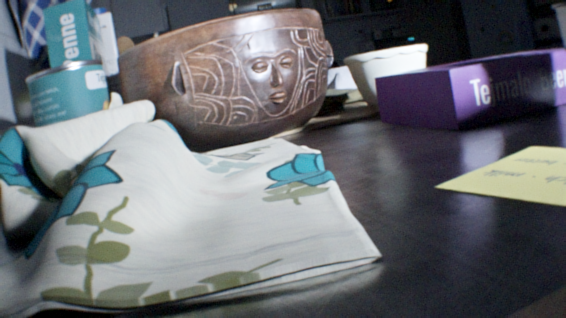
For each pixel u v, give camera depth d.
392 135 0.377
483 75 0.333
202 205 0.235
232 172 0.316
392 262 0.140
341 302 0.122
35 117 0.380
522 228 0.140
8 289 0.153
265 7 9.031
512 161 0.220
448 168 0.236
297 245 0.154
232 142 0.483
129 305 0.135
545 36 2.297
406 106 0.398
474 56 2.932
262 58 0.453
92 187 0.197
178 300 0.139
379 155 0.307
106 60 0.620
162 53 0.445
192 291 0.136
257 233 0.173
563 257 0.113
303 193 0.223
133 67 0.468
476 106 0.334
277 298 0.131
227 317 0.125
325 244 0.150
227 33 0.439
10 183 0.261
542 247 0.123
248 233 0.175
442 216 0.169
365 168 0.277
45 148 0.284
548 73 0.350
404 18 4.921
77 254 0.151
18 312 0.137
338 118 0.550
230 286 0.137
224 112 0.455
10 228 0.252
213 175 0.305
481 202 0.174
